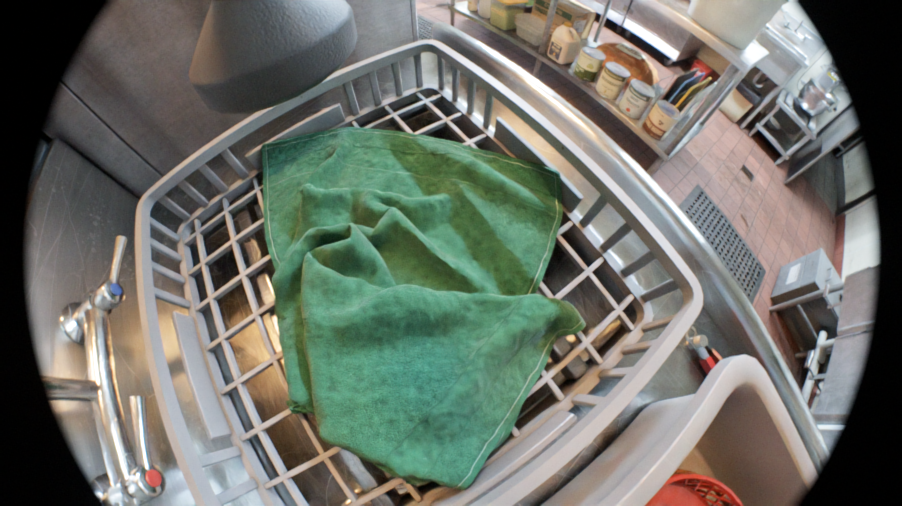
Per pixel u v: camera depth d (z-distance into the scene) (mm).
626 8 2017
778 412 138
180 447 152
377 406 223
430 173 362
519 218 336
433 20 2228
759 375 153
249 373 260
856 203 1259
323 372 234
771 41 1147
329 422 213
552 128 287
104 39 162
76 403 123
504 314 280
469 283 294
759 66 1355
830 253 1333
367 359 250
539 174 344
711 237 1331
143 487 110
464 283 296
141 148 307
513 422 248
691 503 189
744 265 1262
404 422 222
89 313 159
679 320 206
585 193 374
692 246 292
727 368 159
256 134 422
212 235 382
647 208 329
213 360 269
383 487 223
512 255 316
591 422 176
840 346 518
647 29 1999
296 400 229
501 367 262
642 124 1348
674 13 765
